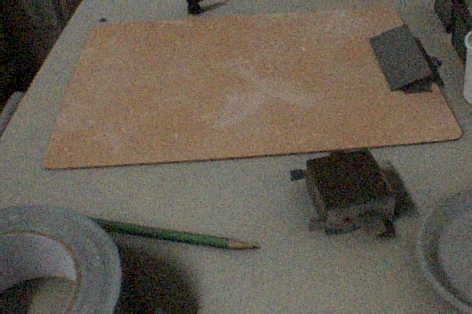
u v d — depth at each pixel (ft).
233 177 1.303
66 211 0.993
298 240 1.152
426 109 1.513
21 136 1.403
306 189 1.276
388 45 1.733
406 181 1.300
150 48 1.755
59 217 0.981
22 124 1.444
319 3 2.039
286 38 1.811
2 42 6.068
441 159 1.363
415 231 1.174
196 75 1.632
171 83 1.597
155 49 1.750
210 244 1.122
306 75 1.639
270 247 1.135
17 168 1.303
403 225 1.189
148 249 1.119
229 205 1.230
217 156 1.348
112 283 0.867
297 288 1.052
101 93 1.552
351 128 1.444
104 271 0.887
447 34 1.869
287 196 1.257
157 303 1.011
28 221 0.968
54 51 1.755
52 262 1.004
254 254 1.119
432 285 1.043
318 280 1.068
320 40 1.803
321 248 1.135
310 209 1.225
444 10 1.891
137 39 1.801
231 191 1.266
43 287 1.025
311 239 1.155
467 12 2.005
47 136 1.406
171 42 1.785
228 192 1.263
